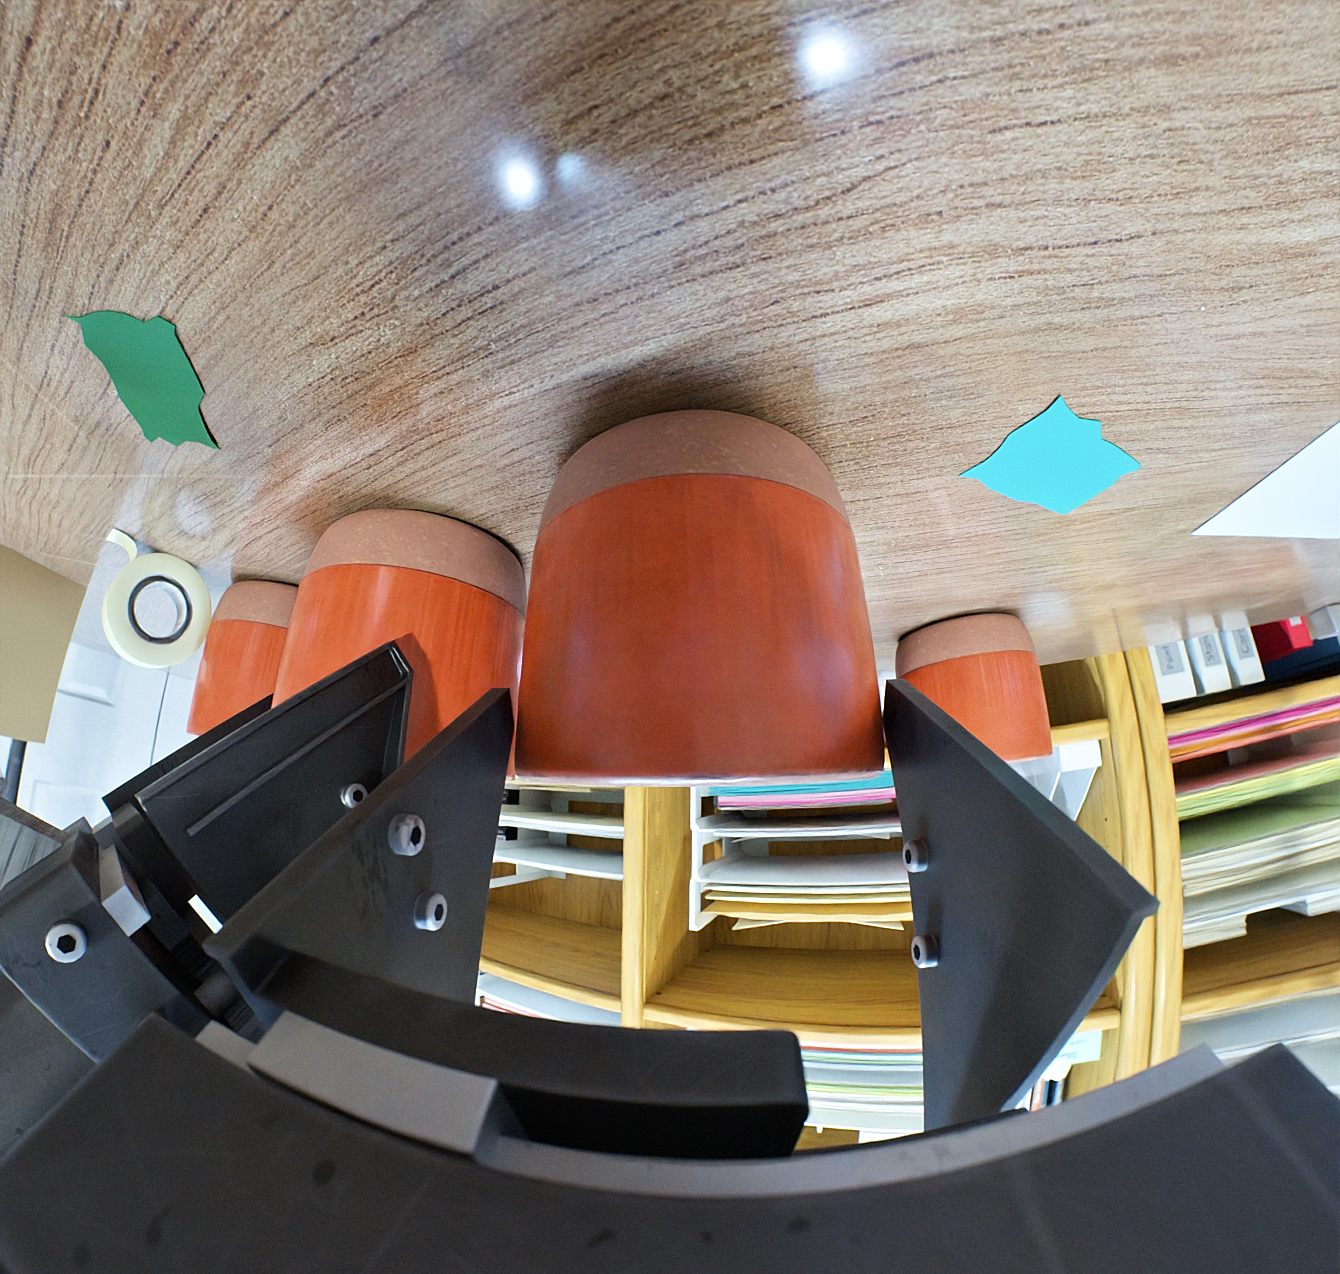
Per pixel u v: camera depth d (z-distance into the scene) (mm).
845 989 491
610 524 91
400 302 74
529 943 707
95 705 584
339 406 99
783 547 86
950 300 70
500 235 64
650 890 566
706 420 98
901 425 105
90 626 287
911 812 80
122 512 128
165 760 103
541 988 552
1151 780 319
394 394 98
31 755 448
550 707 86
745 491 89
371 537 131
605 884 870
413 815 60
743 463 92
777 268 70
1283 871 219
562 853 812
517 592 163
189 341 70
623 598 84
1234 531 119
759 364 92
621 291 76
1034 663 208
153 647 154
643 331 85
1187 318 54
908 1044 348
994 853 51
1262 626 321
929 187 50
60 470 97
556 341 87
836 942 654
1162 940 255
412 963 56
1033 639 270
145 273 52
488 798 90
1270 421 67
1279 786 249
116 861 55
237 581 197
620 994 522
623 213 61
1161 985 237
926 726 76
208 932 58
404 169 50
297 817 82
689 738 73
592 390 100
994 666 205
